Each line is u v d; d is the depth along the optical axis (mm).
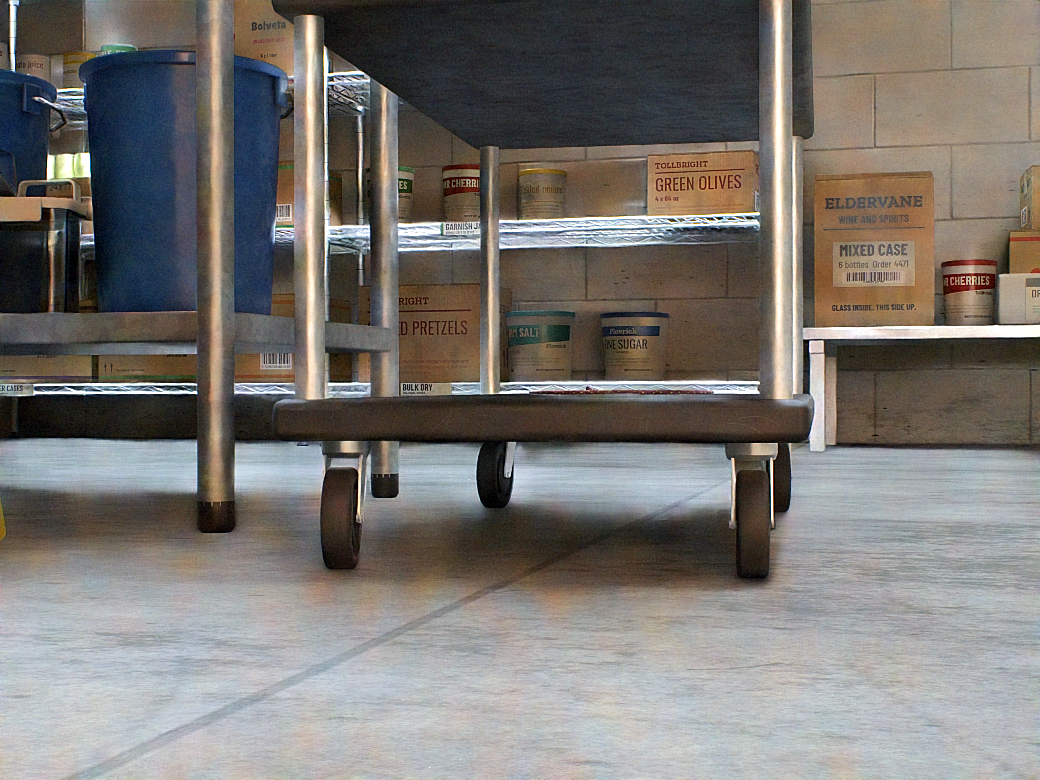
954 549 1493
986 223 4126
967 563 1376
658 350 4143
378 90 2196
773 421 1238
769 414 1238
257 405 4686
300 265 1331
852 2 4217
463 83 1631
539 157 4451
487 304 2059
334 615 1073
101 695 797
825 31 4236
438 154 4531
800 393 1985
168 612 1089
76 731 713
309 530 1708
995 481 2543
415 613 1081
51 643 959
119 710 759
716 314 4317
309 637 979
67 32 4853
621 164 4387
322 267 1337
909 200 3701
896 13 4186
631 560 1406
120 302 1946
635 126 1904
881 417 4200
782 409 1237
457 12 1321
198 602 1139
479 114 1817
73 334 1735
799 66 1548
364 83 4193
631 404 1262
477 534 1657
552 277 4442
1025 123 4100
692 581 1254
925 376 4169
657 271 4361
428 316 4172
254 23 4365
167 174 1919
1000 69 4116
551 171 4210
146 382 4413
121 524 1788
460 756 663
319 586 1229
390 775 631
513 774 632
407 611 1091
